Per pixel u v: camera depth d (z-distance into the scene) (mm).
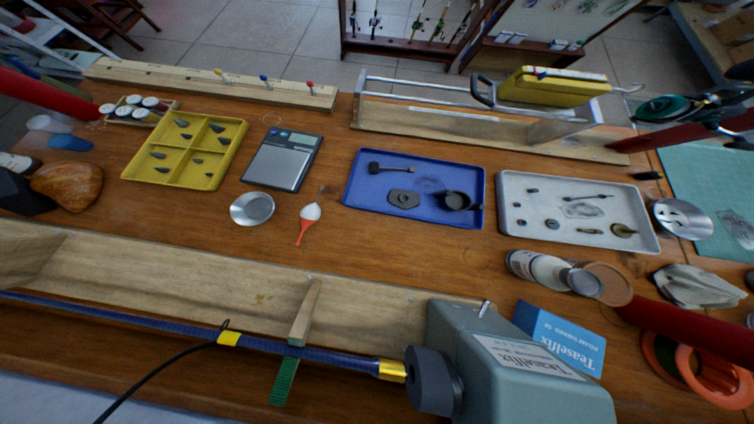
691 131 292
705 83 1640
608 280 265
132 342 248
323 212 335
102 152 374
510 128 392
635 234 322
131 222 325
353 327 259
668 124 1468
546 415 138
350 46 1629
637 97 1573
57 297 283
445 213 332
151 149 367
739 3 2099
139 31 1819
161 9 1951
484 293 291
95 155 372
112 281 277
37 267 277
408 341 254
